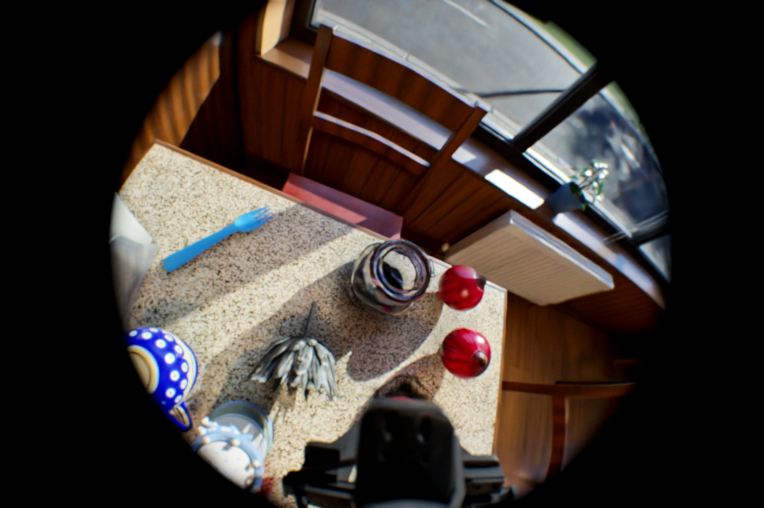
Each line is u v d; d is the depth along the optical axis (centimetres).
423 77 47.6
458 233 120.8
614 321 162.7
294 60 69.4
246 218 33.8
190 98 55.6
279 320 31.4
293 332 31.6
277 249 34.6
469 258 117.2
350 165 99.2
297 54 71.0
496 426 38.1
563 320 166.4
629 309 141.6
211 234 30.8
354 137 62.1
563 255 95.8
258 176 114.4
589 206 103.6
